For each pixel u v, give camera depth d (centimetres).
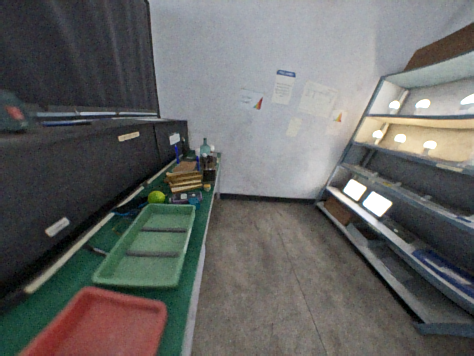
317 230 146.9
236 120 126.9
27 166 19.8
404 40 90.4
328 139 142.0
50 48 34.0
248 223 145.1
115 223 40.3
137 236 37.1
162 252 33.1
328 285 91.9
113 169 42.7
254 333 64.5
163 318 19.3
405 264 100.4
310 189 183.0
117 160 44.2
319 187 181.9
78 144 29.6
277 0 78.1
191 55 95.6
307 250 120.4
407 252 79.6
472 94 73.4
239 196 181.6
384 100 118.7
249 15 83.0
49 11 32.9
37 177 21.4
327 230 148.5
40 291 20.9
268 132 135.2
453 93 79.9
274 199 188.4
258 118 126.8
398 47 93.1
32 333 16.9
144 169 61.8
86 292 19.7
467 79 75.4
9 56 27.9
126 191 48.8
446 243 79.1
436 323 61.7
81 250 30.0
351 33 88.9
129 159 50.6
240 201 182.1
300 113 125.6
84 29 41.8
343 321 70.9
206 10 79.9
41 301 19.8
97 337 17.4
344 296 84.8
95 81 50.8
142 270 29.1
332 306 78.9
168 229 40.2
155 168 71.0
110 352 16.4
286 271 100.1
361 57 98.3
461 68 68.5
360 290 88.7
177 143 100.0
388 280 87.3
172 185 59.7
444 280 62.0
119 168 45.6
